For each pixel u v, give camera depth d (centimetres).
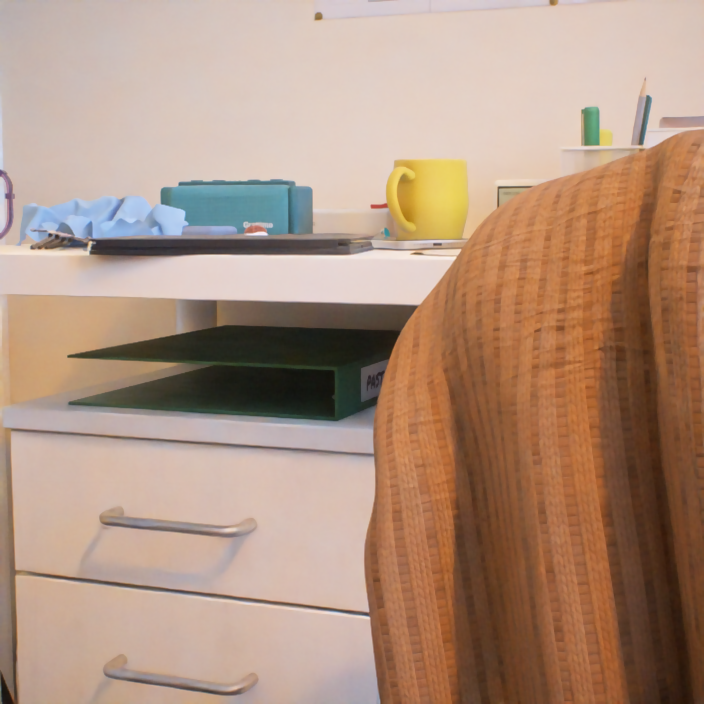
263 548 104.7
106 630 111.3
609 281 57.3
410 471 62.4
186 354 112.5
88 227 113.4
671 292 52.5
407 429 63.3
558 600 56.4
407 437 63.1
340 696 103.6
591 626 56.0
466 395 62.9
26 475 112.6
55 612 113.0
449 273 66.7
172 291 96.1
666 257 53.1
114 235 113.0
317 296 91.8
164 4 162.8
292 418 105.1
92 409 110.2
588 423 56.5
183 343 121.9
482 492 63.1
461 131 150.3
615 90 143.4
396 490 62.4
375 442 64.8
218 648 107.3
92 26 166.9
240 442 103.8
